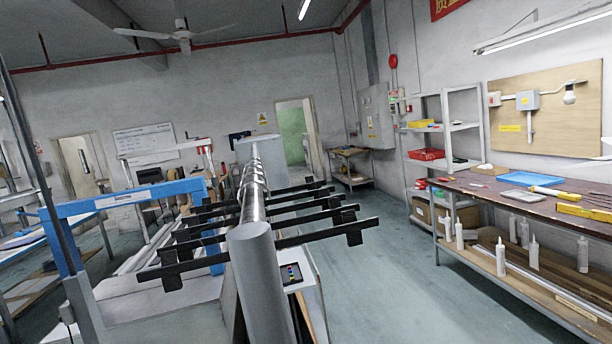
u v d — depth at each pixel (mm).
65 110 5489
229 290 1807
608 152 1703
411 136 3826
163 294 1633
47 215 1534
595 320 1443
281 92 6128
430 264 2645
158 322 1463
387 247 3102
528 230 2137
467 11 2515
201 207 595
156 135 5816
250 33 5691
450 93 2929
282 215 2691
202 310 1494
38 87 5359
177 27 3066
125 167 2421
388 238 3306
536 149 2122
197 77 5802
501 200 1750
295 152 9317
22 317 2987
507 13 2154
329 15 5461
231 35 5612
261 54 5947
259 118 6128
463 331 1842
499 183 2059
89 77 5477
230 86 5935
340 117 6427
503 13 2186
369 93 4397
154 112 5761
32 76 5318
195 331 1504
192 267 367
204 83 5841
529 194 1737
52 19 3764
